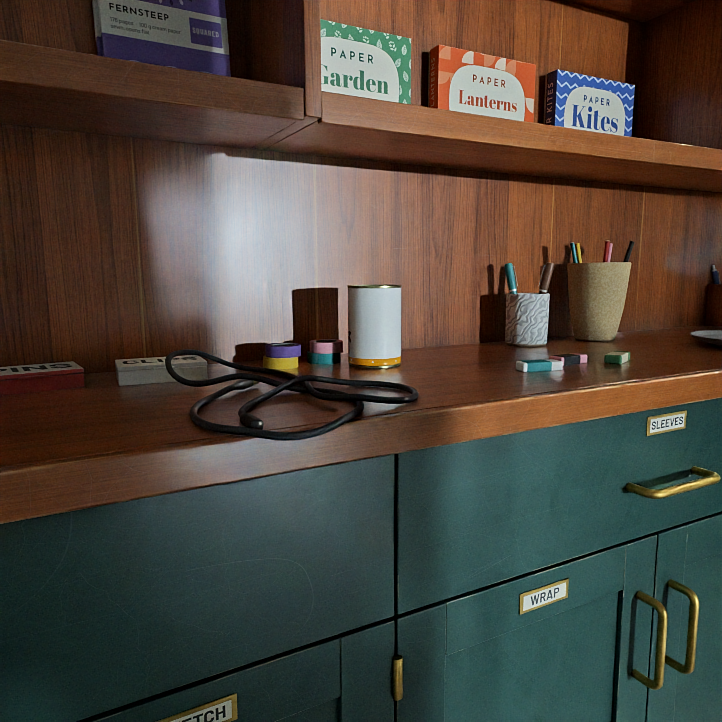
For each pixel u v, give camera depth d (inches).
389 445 20.93
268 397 23.58
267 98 25.07
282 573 20.47
